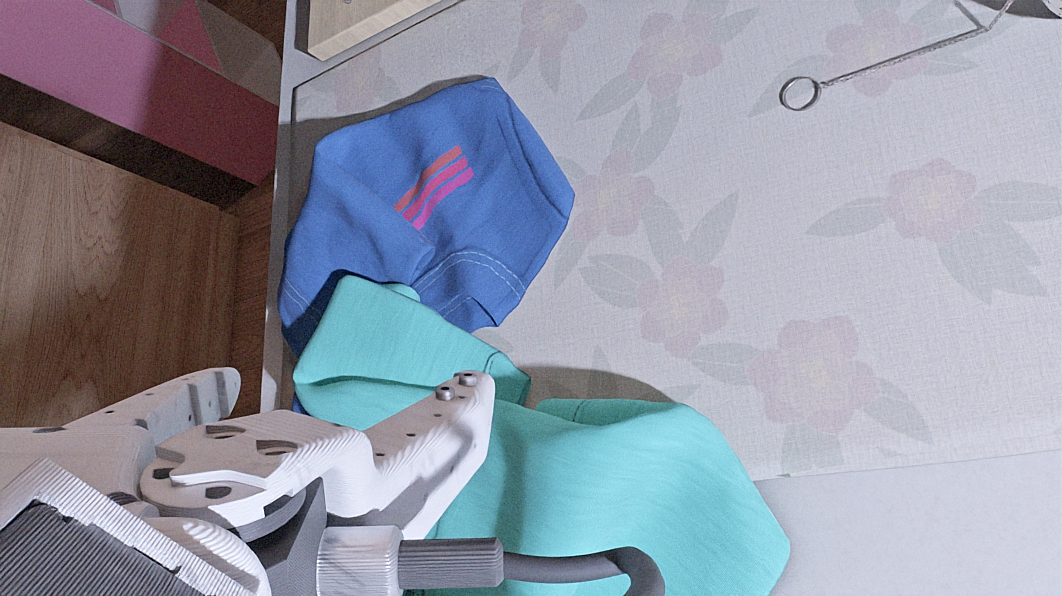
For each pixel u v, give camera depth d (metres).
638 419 0.286
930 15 0.302
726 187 0.331
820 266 0.301
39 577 0.063
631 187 0.357
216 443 0.101
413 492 0.127
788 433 0.291
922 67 0.299
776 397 0.297
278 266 0.486
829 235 0.302
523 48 0.418
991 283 0.266
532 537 0.295
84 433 0.105
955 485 0.258
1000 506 0.249
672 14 0.370
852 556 0.269
